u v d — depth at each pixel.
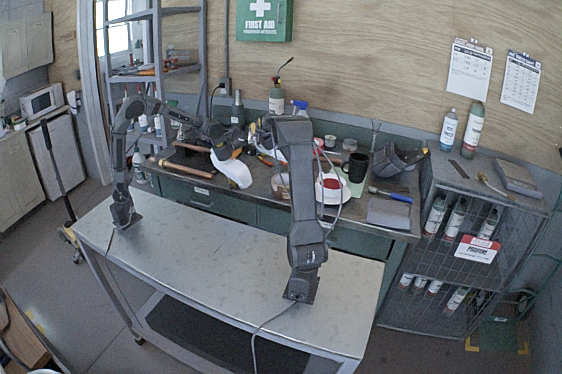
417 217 0.956
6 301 0.827
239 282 0.726
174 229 0.891
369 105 1.360
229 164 1.007
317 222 0.639
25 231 1.943
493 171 1.041
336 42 1.263
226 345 1.081
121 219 0.857
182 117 0.833
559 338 0.834
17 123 1.761
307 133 0.643
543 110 0.934
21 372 0.568
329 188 1.014
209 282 0.719
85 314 1.396
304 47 1.336
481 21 0.902
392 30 1.125
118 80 1.378
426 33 1.062
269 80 1.499
